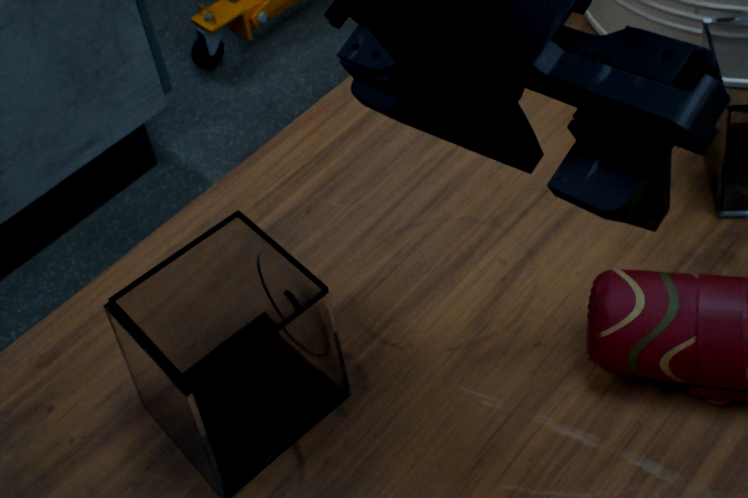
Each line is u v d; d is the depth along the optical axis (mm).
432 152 695
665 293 516
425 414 549
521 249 624
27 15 1752
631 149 329
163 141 2125
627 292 521
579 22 781
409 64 345
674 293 516
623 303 519
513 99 358
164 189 2020
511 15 334
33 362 606
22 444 567
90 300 635
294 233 656
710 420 529
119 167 2007
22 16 1746
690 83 334
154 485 539
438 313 596
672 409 536
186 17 2443
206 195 690
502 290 603
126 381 588
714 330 506
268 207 675
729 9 672
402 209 660
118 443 560
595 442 527
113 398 581
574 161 348
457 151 693
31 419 578
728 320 505
